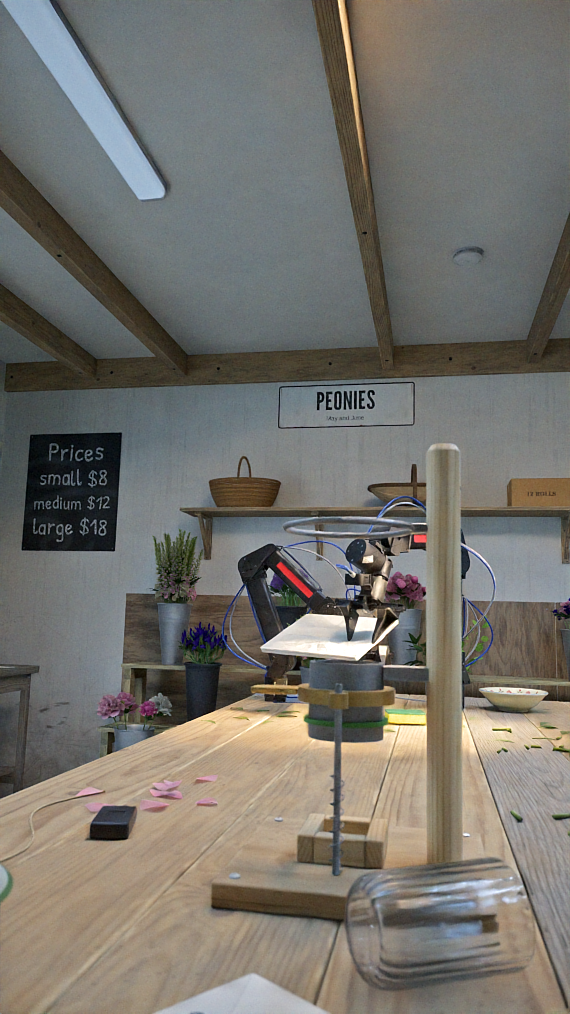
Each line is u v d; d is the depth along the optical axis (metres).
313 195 2.816
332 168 2.644
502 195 2.782
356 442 4.329
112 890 0.591
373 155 2.564
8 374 4.803
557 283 3.178
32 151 2.593
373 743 1.331
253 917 0.545
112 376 4.656
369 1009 0.421
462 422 4.226
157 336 4.062
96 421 4.675
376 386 4.350
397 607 1.648
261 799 0.899
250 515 4.325
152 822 0.787
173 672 4.339
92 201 2.898
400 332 4.129
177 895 0.584
